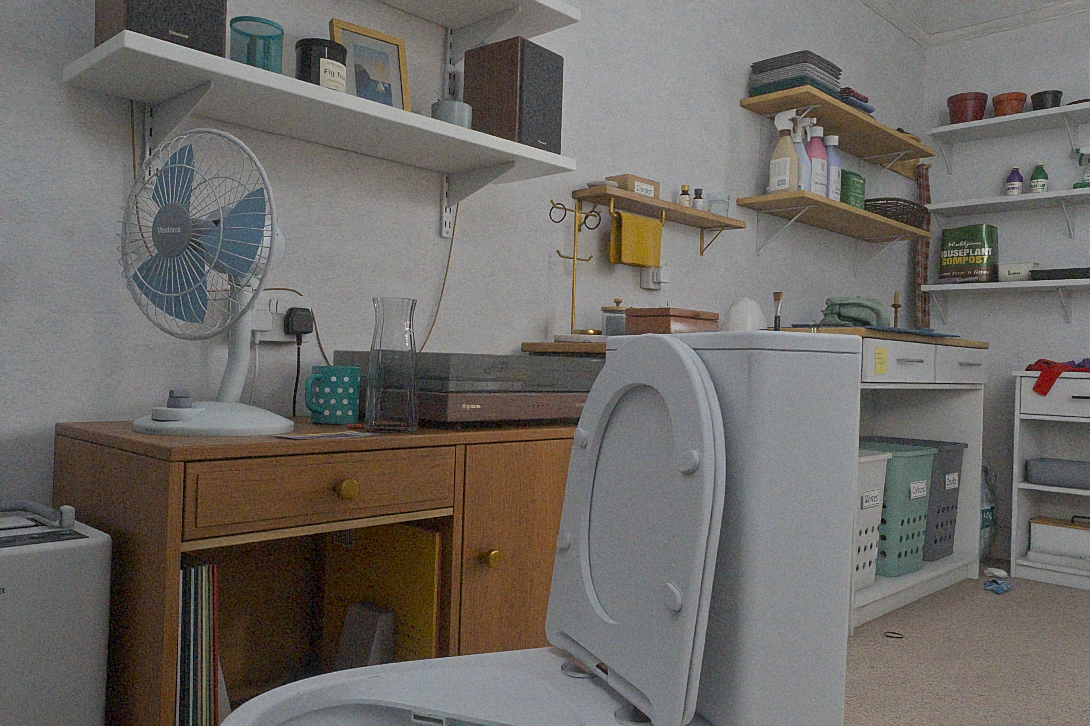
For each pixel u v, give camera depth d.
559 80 1.801
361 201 1.733
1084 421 3.060
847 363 0.843
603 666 0.934
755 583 0.814
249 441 1.117
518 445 1.441
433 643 1.354
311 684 0.936
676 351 0.884
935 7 3.759
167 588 1.030
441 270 1.883
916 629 2.504
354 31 1.603
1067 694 2.037
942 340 2.835
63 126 1.345
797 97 2.623
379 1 1.754
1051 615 2.707
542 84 1.759
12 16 1.294
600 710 0.889
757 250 2.817
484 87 1.771
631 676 0.864
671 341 0.902
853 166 3.312
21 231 1.307
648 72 2.391
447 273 1.895
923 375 2.706
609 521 0.989
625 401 1.000
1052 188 3.429
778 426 0.816
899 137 3.039
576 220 2.017
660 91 2.432
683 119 2.514
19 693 1.013
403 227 1.808
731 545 0.834
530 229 2.075
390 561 1.434
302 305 1.603
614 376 1.006
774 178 2.681
